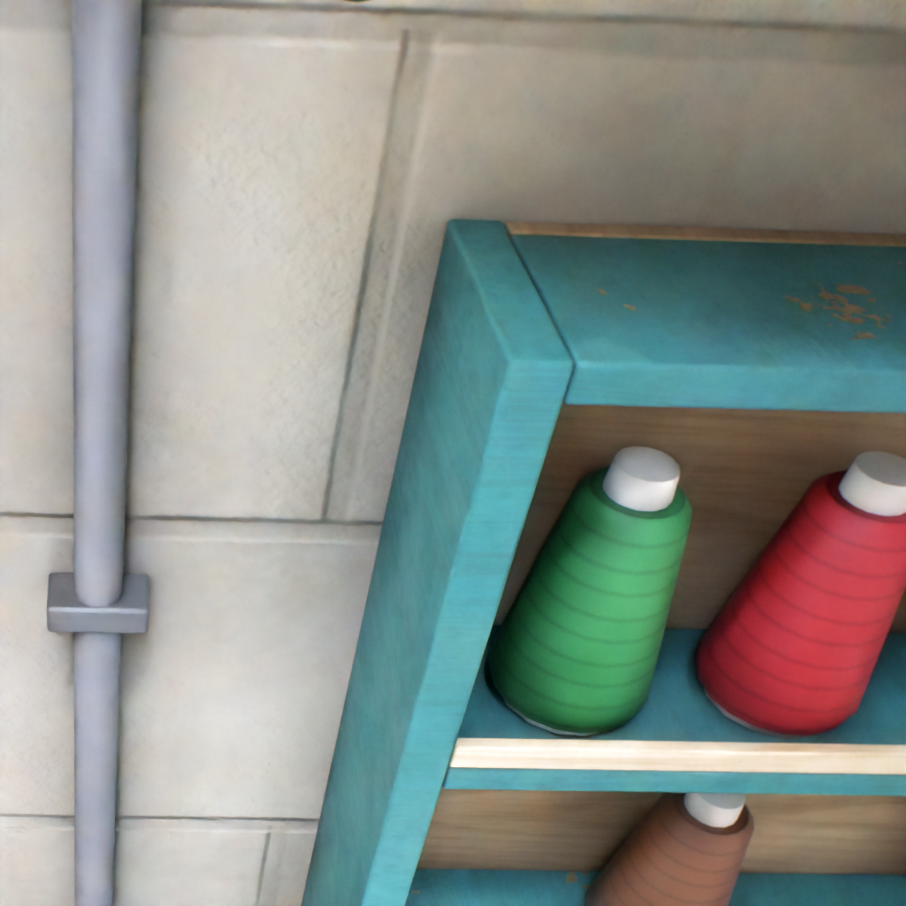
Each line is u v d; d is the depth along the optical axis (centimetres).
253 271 44.9
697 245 42.6
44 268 44.7
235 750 62.9
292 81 40.3
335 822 61.9
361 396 48.6
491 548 41.3
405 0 38.7
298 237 44.0
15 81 40.2
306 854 69.0
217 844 68.2
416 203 43.2
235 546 53.7
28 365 47.4
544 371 36.6
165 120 41.1
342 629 57.2
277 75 40.2
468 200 43.1
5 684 59.4
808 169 42.5
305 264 44.7
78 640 54.7
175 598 55.7
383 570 52.3
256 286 45.3
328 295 45.6
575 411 47.8
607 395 37.2
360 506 52.3
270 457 50.5
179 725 61.5
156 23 39.0
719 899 59.5
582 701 48.6
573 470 49.7
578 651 47.4
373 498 52.0
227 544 53.6
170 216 43.4
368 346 47.0
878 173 42.7
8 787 64.6
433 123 41.3
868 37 39.6
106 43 37.2
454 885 67.2
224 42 39.4
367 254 44.5
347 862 58.7
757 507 51.1
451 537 42.1
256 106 40.8
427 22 39.1
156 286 45.2
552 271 40.7
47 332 46.4
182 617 56.5
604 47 39.7
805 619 47.1
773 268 41.5
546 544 48.0
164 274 44.9
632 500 44.3
